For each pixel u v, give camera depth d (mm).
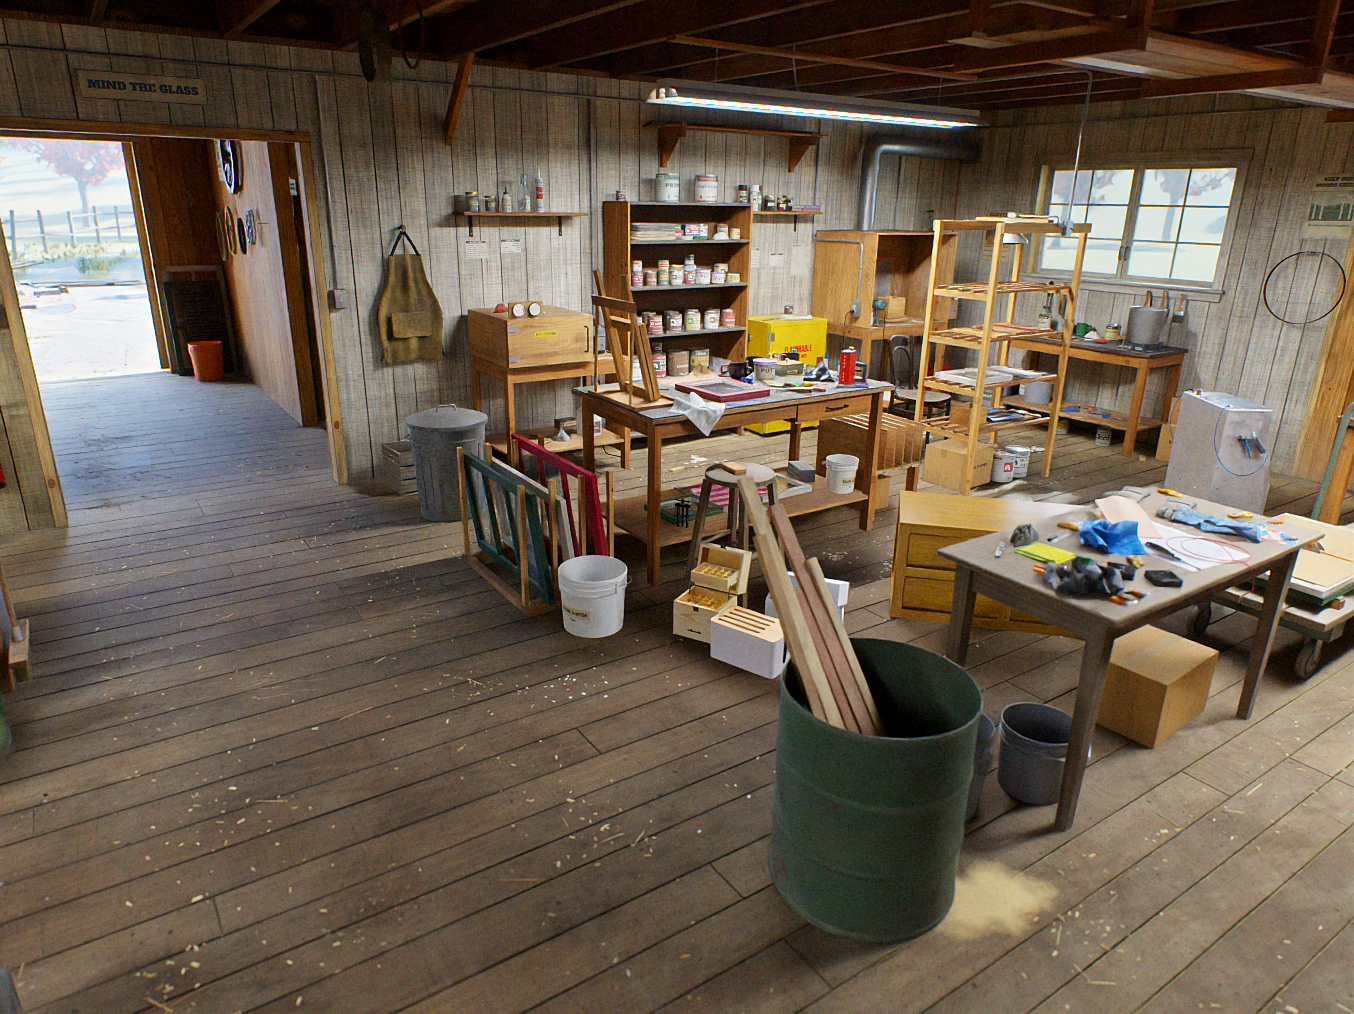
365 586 4339
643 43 4697
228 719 3228
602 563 4048
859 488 5481
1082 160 7252
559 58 5434
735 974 2205
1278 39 4383
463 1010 2094
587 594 3789
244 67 4884
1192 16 4135
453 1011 2091
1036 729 2993
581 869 2539
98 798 2799
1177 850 2657
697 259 6892
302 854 2579
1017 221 5619
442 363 6013
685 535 4464
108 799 2795
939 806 2191
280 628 3907
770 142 6994
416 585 4361
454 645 3787
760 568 4634
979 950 2289
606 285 6480
